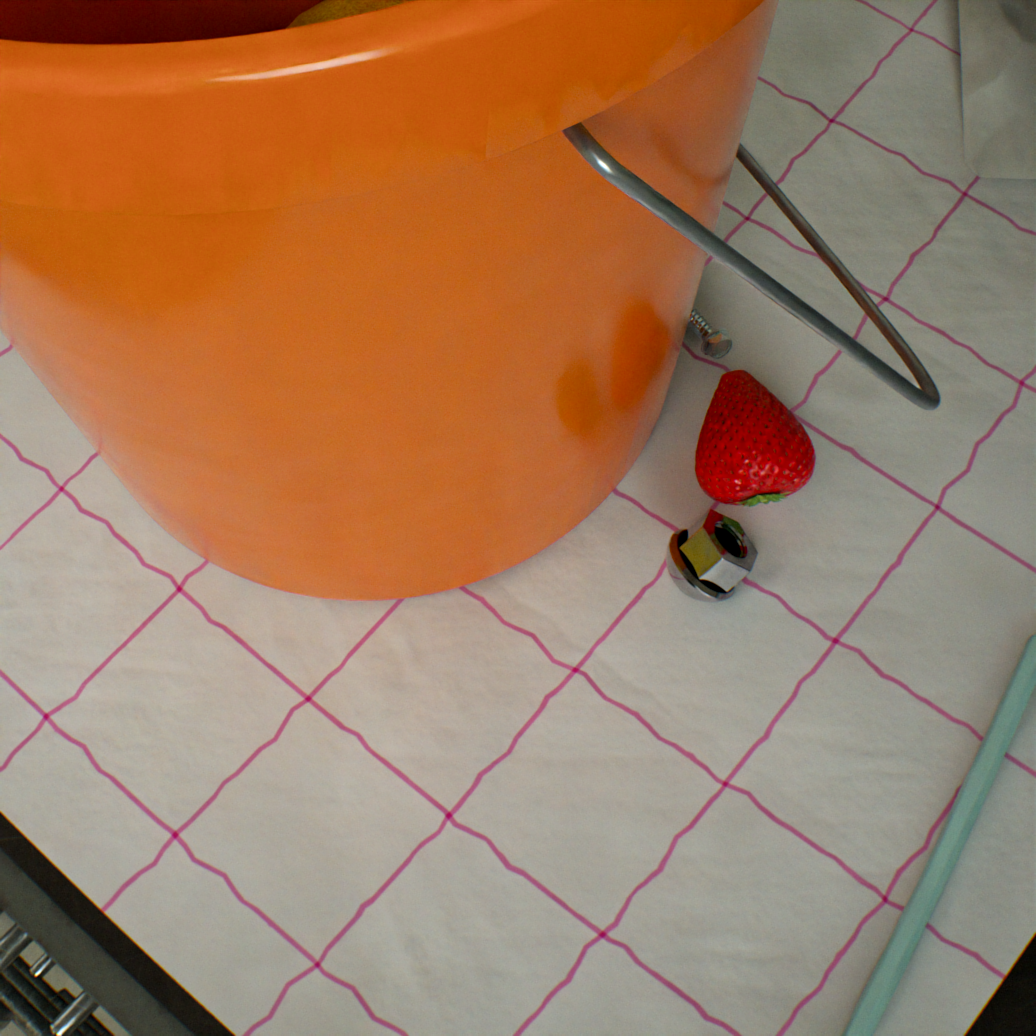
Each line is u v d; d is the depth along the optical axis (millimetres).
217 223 299
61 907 447
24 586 507
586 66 270
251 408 369
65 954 443
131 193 273
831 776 449
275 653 488
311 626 492
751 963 421
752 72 365
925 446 506
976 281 540
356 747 468
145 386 371
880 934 421
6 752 475
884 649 470
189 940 438
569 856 444
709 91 335
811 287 545
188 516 457
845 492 501
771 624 478
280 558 461
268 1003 426
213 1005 427
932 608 476
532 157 303
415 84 258
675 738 460
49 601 504
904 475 502
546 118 276
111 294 330
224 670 486
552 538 488
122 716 479
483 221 315
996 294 536
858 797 444
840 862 434
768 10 347
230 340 340
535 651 480
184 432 390
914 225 556
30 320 367
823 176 571
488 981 425
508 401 388
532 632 484
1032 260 543
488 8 253
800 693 464
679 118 330
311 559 457
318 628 491
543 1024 417
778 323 538
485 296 340
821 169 573
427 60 255
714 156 370
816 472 506
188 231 302
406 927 436
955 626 472
